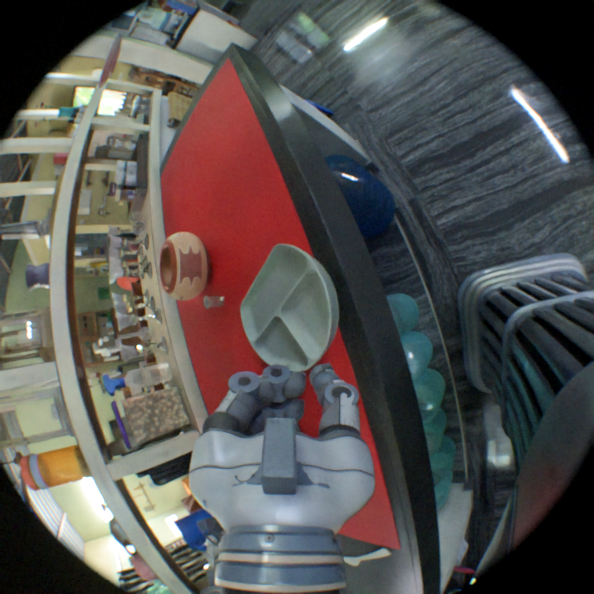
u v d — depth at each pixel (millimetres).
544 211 499
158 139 815
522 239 588
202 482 90
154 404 583
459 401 806
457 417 782
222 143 423
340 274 276
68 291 625
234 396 142
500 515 567
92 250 4384
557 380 141
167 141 897
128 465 424
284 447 84
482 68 467
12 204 2275
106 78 226
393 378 277
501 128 530
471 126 619
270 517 70
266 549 55
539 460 59
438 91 659
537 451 66
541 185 482
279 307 310
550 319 208
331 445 109
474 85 533
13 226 400
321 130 660
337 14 819
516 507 58
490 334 454
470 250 750
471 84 540
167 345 671
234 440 109
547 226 502
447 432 811
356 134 1003
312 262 264
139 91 814
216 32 1160
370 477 98
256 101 342
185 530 459
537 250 549
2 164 1469
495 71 431
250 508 73
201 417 624
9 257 2583
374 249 1003
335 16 835
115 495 359
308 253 301
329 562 54
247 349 426
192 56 1330
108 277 4567
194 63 1348
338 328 285
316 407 322
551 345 165
